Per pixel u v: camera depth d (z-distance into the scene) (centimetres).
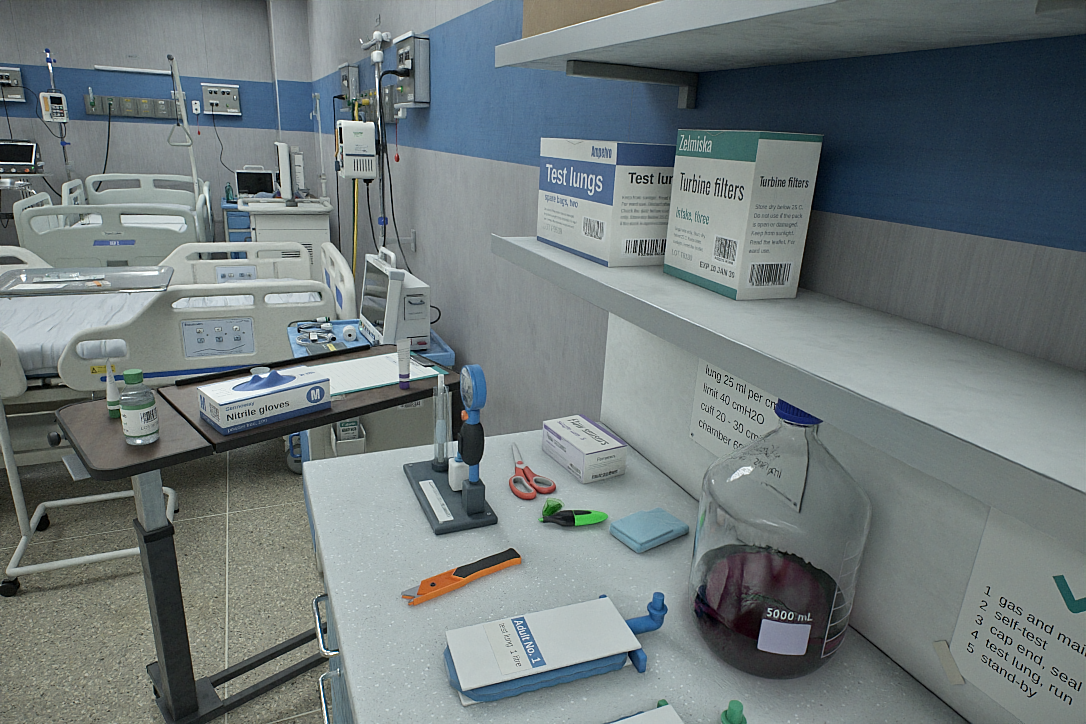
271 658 184.5
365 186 386.9
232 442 136.6
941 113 70.0
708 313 73.1
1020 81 62.8
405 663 76.4
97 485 281.5
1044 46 60.7
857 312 77.0
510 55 103.5
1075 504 36.6
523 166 172.6
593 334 145.4
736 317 72.0
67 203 509.9
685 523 104.5
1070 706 62.8
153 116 591.5
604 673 76.5
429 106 248.8
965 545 71.1
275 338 262.2
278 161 356.2
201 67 597.3
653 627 81.9
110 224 409.6
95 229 407.3
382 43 312.9
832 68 82.1
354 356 189.4
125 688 182.8
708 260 84.1
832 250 84.5
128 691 181.9
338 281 292.3
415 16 255.8
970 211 68.1
